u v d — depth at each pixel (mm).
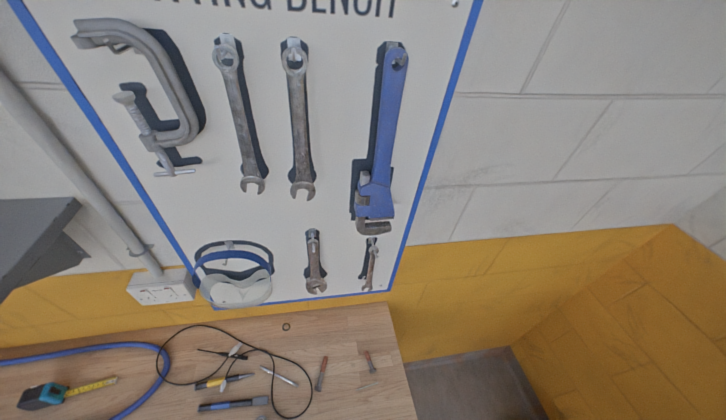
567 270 1029
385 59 347
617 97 509
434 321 1171
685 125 591
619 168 656
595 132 561
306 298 808
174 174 410
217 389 722
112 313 729
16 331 711
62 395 680
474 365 1675
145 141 360
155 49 297
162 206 488
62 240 522
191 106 349
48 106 365
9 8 296
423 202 624
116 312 729
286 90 384
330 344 829
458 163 559
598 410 1176
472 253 822
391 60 344
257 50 343
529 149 564
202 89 364
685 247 872
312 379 758
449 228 712
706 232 827
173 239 548
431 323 1182
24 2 282
